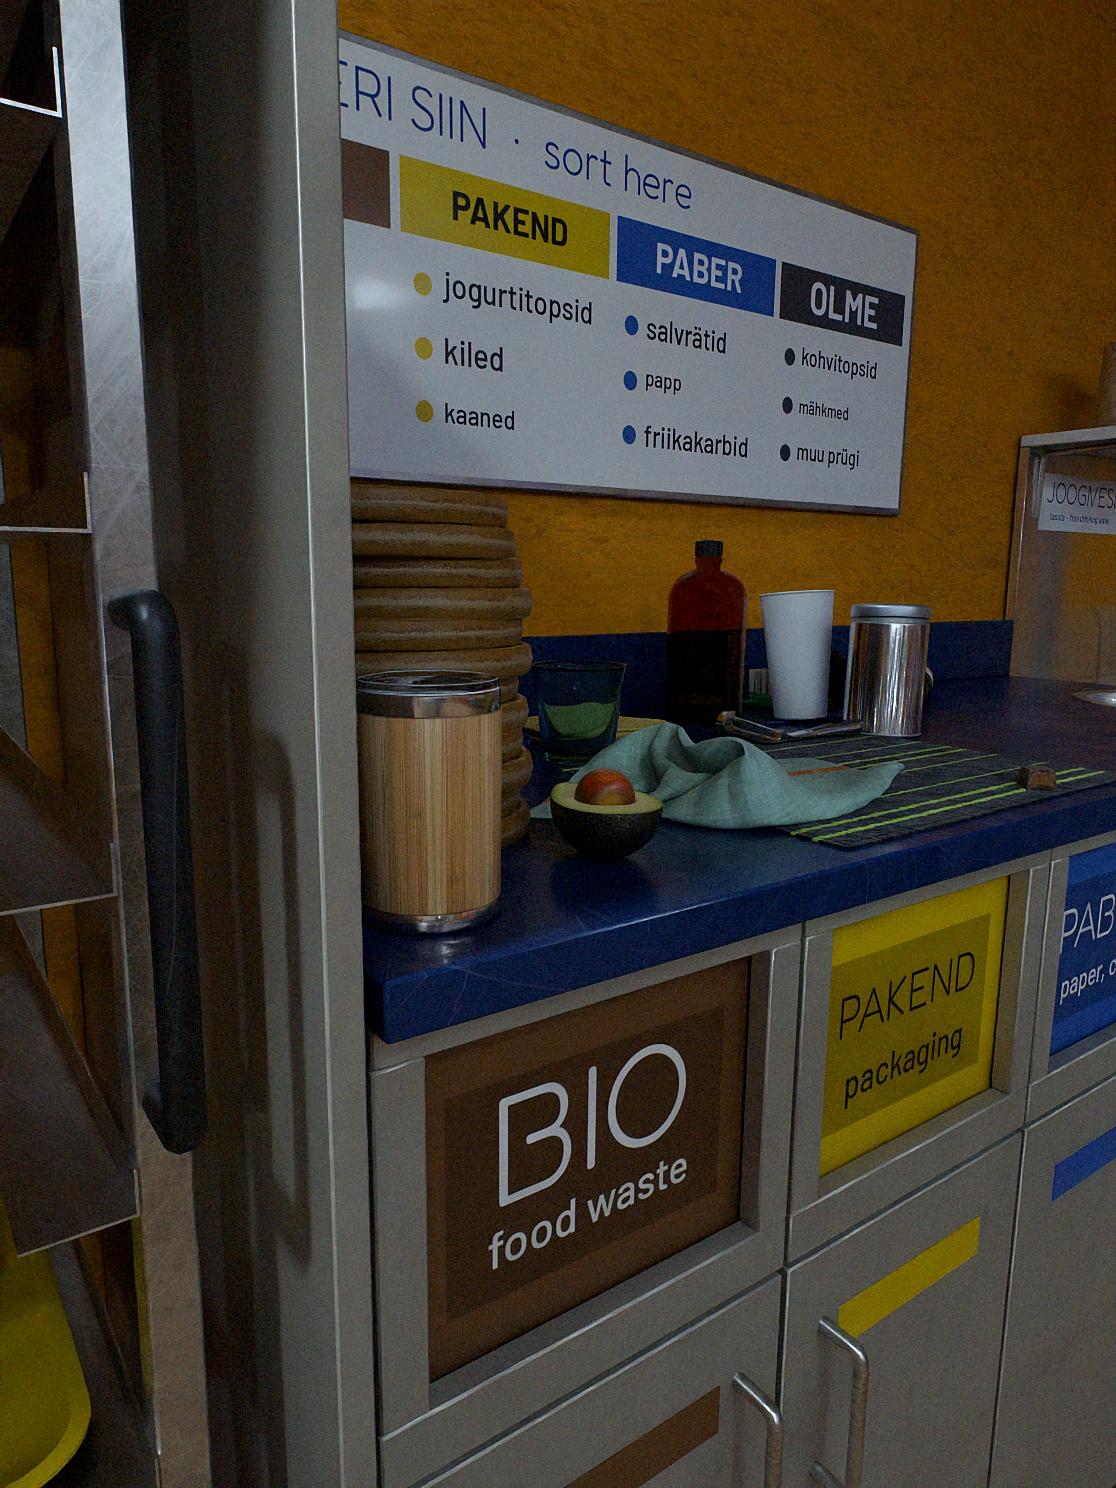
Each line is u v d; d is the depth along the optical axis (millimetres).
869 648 1067
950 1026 778
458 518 569
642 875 580
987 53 1527
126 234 384
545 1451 553
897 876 637
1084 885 876
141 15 490
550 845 641
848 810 714
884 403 1485
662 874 582
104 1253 981
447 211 1031
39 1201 452
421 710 459
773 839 661
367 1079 456
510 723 631
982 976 796
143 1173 443
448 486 1095
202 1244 631
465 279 1055
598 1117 566
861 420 1460
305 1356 477
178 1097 399
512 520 1150
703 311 1253
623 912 516
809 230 1341
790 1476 704
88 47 368
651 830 589
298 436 376
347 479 382
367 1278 442
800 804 687
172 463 520
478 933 484
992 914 790
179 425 503
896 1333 761
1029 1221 867
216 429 455
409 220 1009
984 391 1652
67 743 875
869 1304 730
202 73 425
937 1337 800
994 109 1558
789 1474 702
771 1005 613
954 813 731
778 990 614
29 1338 559
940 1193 769
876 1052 723
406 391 1034
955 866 676
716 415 1292
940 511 1630
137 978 429
